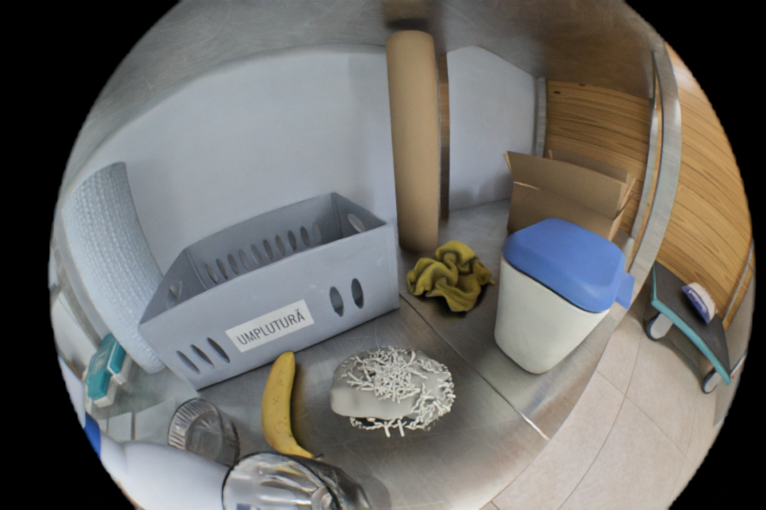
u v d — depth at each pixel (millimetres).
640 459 127
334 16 159
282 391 209
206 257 358
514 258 197
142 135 149
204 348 199
